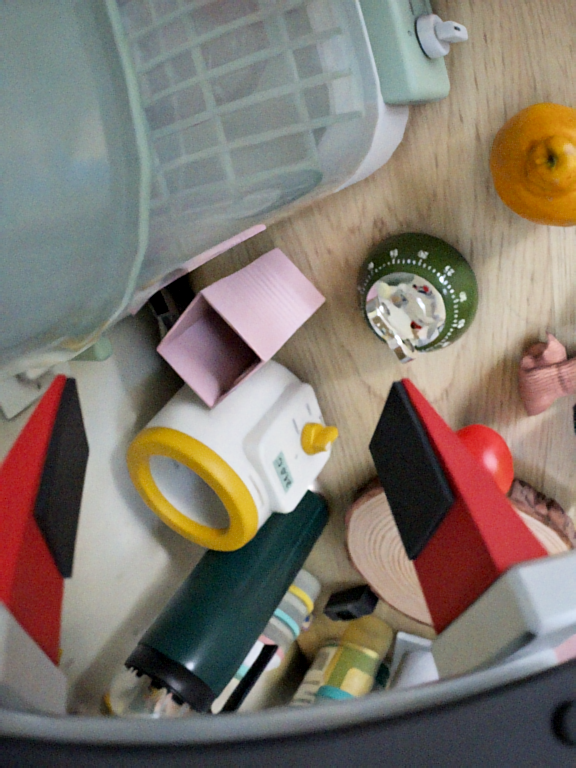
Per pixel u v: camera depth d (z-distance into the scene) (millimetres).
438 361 353
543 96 223
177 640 332
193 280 423
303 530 444
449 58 236
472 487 79
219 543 377
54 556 71
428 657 552
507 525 73
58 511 71
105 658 417
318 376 415
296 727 50
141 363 467
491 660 63
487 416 357
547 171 184
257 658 404
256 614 375
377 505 431
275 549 415
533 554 68
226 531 370
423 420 92
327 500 483
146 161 86
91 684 398
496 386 340
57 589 72
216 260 399
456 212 288
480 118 249
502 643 61
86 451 96
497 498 77
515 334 312
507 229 278
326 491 485
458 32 187
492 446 317
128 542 453
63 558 72
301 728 50
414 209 301
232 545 368
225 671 337
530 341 309
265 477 346
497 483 313
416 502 89
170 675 311
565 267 272
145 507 474
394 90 202
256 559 401
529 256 280
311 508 462
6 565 54
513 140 202
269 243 366
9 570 53
